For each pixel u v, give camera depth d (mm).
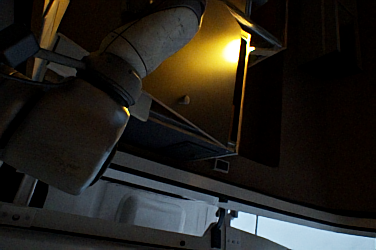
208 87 877
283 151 1639
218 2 995
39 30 260
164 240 1160
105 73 223
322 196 1666
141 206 1977
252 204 1332
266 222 6122
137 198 2000
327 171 1737
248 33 1267
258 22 1533
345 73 1873
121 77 228
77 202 1819
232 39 1064
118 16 590
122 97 248
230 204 1443
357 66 1813
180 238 1208
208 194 1205
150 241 1123
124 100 253
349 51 1961
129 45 236
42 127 193
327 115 1886
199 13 263
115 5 586
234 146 979
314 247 5549
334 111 1862
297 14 2124
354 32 1927
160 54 263
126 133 1000
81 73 241
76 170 204
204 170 1331
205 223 2461
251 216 6308
